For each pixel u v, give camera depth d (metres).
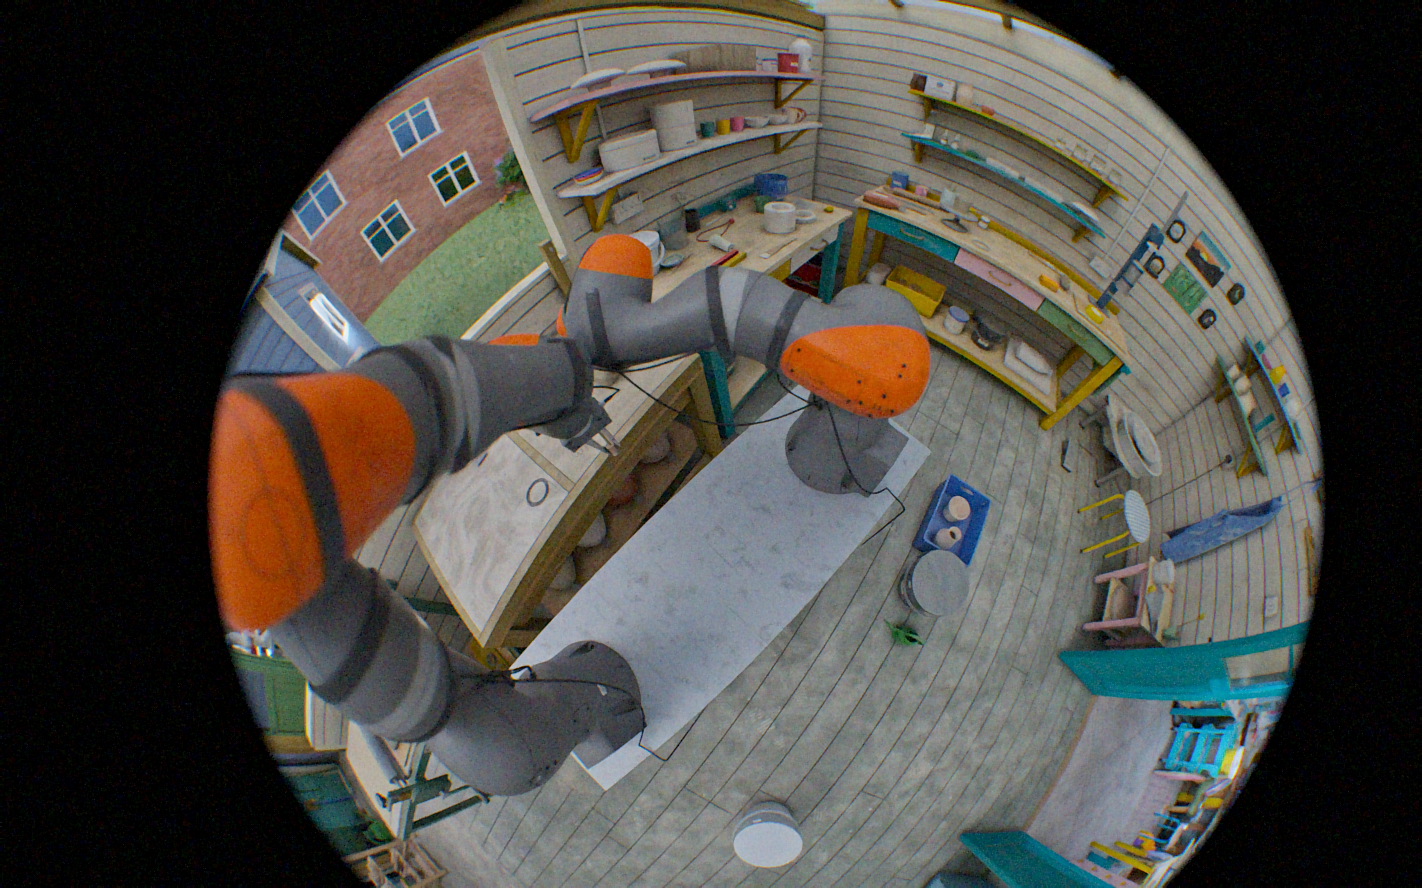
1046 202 0.940
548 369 0.296
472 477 0.832
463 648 1.237
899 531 1.591
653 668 0.636
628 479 1.329
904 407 0.427
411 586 0.842
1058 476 1.699
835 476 0.718
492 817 0.936
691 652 0.650
